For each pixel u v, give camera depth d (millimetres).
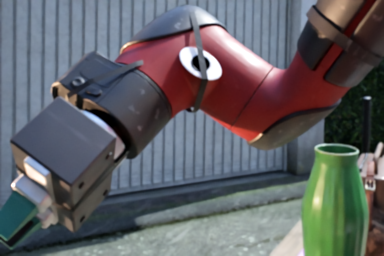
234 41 487
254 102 453
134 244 2639
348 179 783
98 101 400
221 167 3854
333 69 408
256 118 453
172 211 3157
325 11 405
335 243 770
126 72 424
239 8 3862
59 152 341
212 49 465
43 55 3130
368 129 1420
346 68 406
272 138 459
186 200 3371
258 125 456
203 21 477
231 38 489
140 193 3490
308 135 4081
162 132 3580
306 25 433
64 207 368
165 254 2529
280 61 4093
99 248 2580
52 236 2728
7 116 3025
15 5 3032
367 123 1417
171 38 454
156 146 3547
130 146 418
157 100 424
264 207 3264
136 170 3476
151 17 3485
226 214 3120
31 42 3078
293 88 435
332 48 405
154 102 422
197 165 3728
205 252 2562
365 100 1412
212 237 2755
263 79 463
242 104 455
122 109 401
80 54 3238
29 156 335
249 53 483
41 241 2663
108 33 3342
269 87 456
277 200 3430
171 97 438
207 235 2781
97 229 2842
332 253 773
